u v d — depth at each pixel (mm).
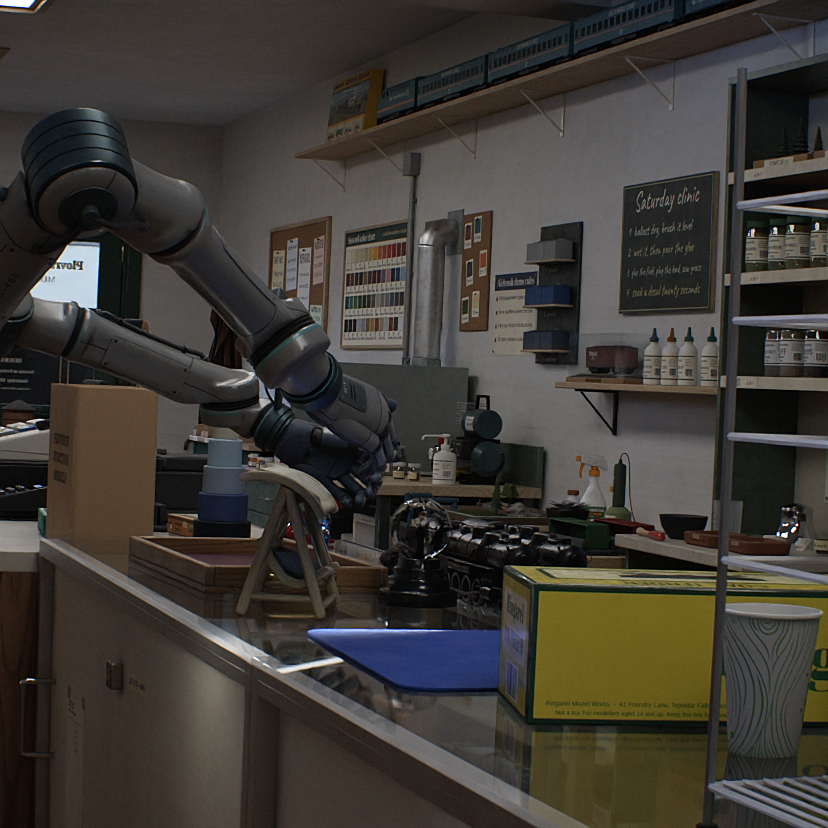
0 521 3840
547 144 6960
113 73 9546
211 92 10105
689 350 5617
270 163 10472
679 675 1626
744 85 1217
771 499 5218
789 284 5156
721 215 5725
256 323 1927
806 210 1235
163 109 10830
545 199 6962
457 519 5942
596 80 6511
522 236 7151
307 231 9718
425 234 7734
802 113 5216
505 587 1746
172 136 11392
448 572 2560
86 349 2532
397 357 8411
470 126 7685
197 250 1819
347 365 7350
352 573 2553
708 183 5767
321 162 9579
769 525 5219
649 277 6121
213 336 11509
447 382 7478
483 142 7547
